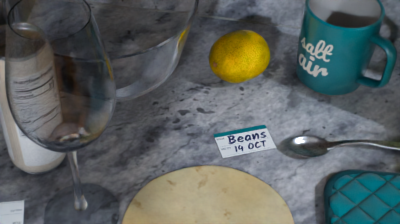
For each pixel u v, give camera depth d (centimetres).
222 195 63.0
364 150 68.0
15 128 58.8
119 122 69.6
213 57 71.0
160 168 65.3
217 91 73.5
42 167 62.7
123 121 69.7
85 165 65.2
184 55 77.7
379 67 77.4
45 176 64.1
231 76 70.9
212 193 63.1
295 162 66.5
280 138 68.8
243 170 65.5
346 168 66.2
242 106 72.0
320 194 63.7
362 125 70.6
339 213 60.9
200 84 74.2
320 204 62.9
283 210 62.0
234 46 70.1
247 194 63.2
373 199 62.1
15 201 61.7
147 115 70.5
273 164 66.2
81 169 64.9
